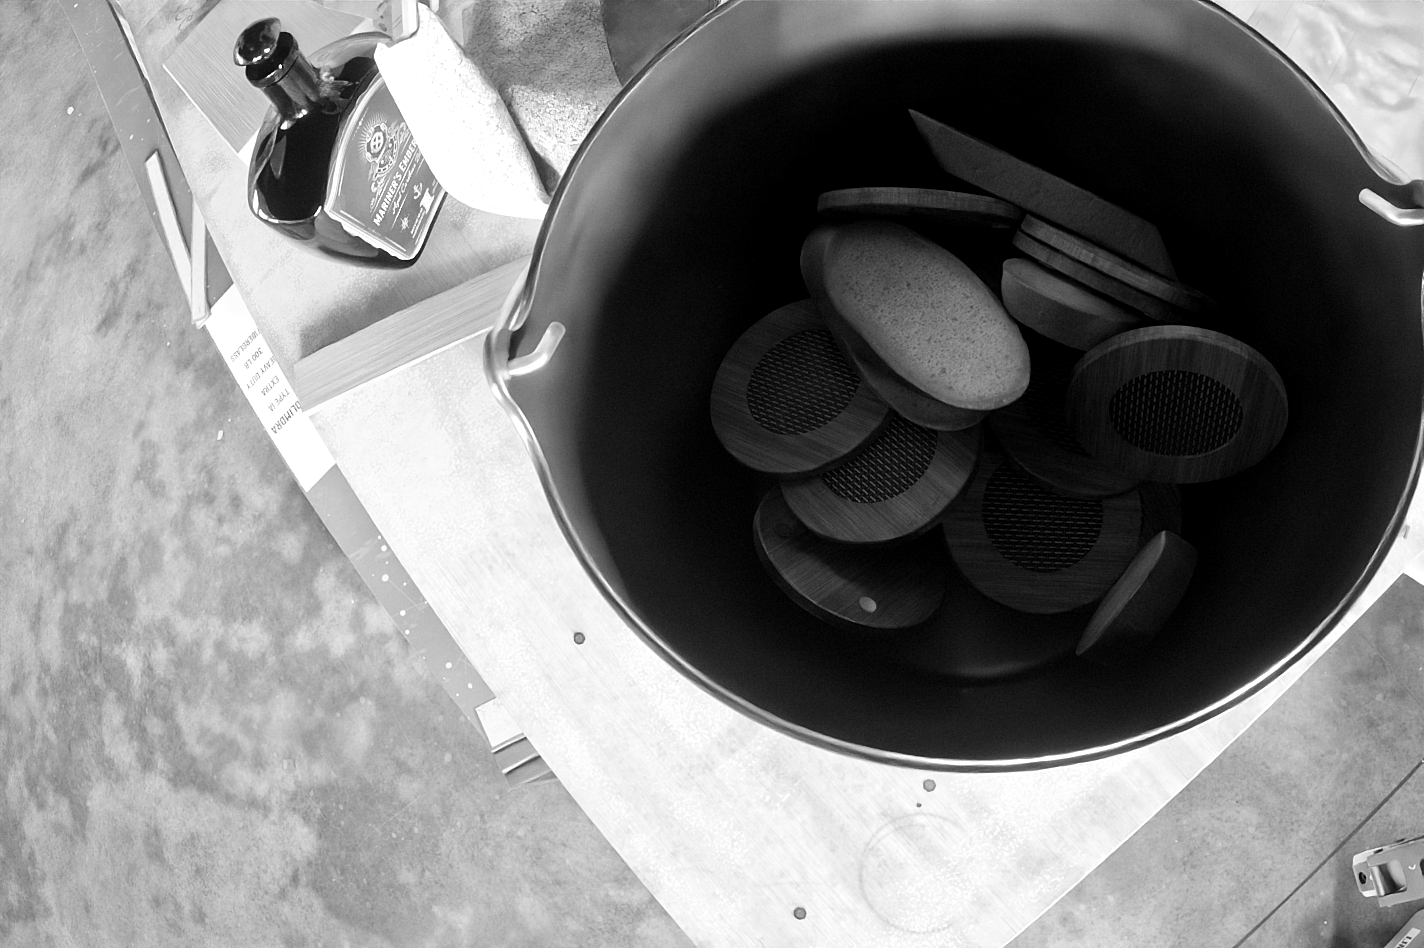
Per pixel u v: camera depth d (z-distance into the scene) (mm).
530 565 600
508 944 1472
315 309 630
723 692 364
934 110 514
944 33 464
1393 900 447
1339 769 1506
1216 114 457
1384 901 452
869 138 523
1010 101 507
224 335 1158
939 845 573
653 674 589
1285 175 449
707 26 408
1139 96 476
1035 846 573
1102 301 493
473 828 1501
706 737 584
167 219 1159
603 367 449
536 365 367
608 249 440
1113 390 488
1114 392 489
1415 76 831
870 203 488
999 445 531
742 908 568
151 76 678
